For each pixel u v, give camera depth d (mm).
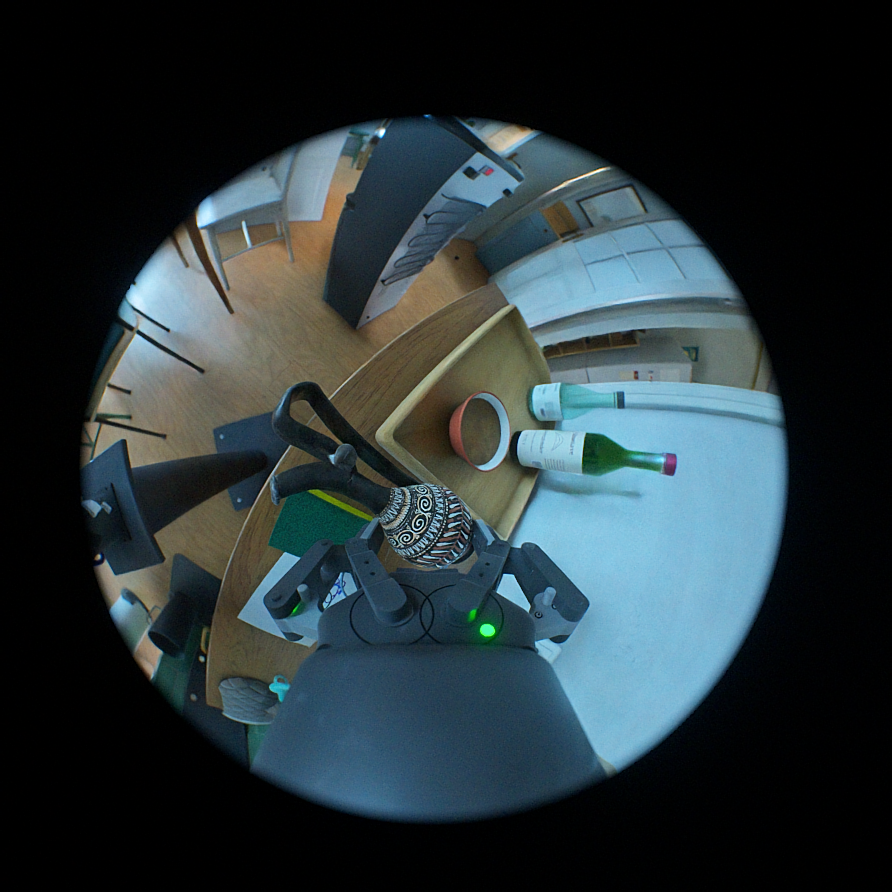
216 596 430
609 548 227
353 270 413
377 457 121
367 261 365
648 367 758
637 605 131
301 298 549
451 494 141
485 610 54
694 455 140
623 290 382
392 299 721
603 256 362
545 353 1818
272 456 651
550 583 63
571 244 479
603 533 251
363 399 186
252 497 605
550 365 1688
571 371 1416
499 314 244
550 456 272
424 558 118
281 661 132
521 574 94
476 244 1075
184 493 132
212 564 449
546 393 325
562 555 287
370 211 175
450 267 997
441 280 983
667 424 214
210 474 221
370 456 121
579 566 251
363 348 821
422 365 220
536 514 383
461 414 197
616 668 87
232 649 85
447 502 129
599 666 110
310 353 673
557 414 324
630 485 250
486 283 1251
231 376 460
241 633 103
